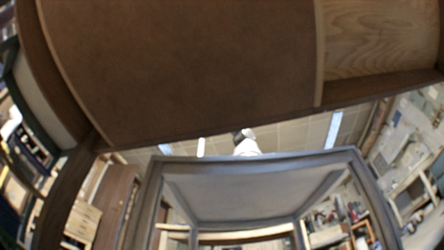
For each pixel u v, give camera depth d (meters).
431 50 0.217
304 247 0.546
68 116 0.324
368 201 0.250
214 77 0.254
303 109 0.298
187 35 0.209
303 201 0.577
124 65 0.230
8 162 0.121
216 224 0.687
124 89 0.259
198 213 0.606
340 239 0.823
